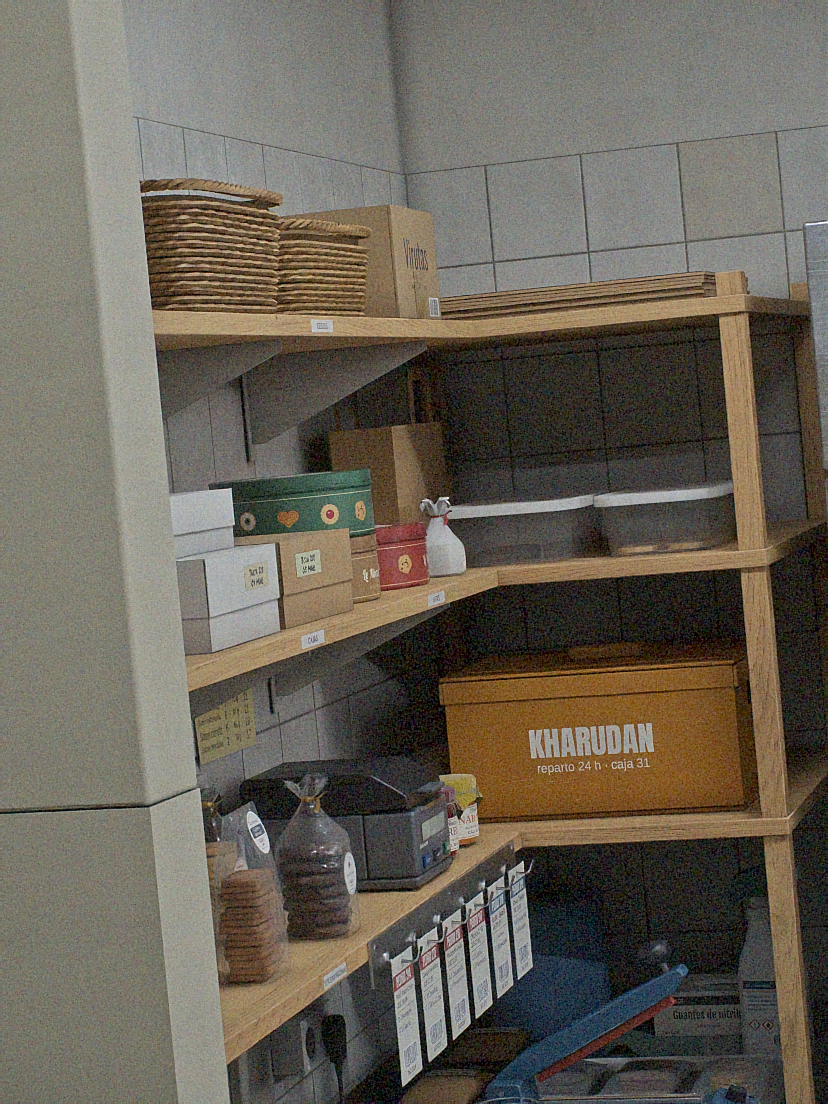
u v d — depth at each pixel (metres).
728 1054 3.885
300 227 3.035
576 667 3.705
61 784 0.890
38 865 0.895
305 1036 3.471
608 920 4.358
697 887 4.316
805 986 3.898
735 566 3.537
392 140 4.315
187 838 0.907
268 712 3.553
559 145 4.293
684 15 4.227
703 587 4.280
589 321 3.564
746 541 3.536
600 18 4.262
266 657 2.724
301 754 3.665
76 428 0.879
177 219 2.650
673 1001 3.491
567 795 3.692
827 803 4.253
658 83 4.245
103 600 0.881
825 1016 4.152
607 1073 3.917
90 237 0.873
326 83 4.004
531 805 3.706
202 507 2.769
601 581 4.322
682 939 4.328
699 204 4.239
